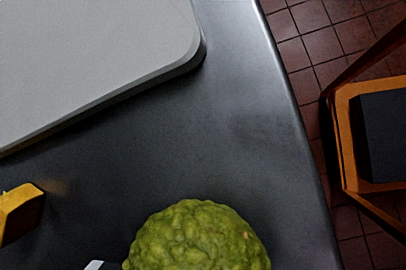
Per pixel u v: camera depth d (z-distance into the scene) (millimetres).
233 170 113
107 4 121
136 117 129
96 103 121
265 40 111
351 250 848
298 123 106
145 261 67
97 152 136
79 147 140
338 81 642
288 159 106
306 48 928
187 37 106
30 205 138
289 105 107
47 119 130
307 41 928
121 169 130
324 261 99
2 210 125
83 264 137
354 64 504
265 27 112
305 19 932
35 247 149
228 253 68
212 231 72
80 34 125
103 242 133
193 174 119
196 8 122
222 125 116
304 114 923
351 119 740
